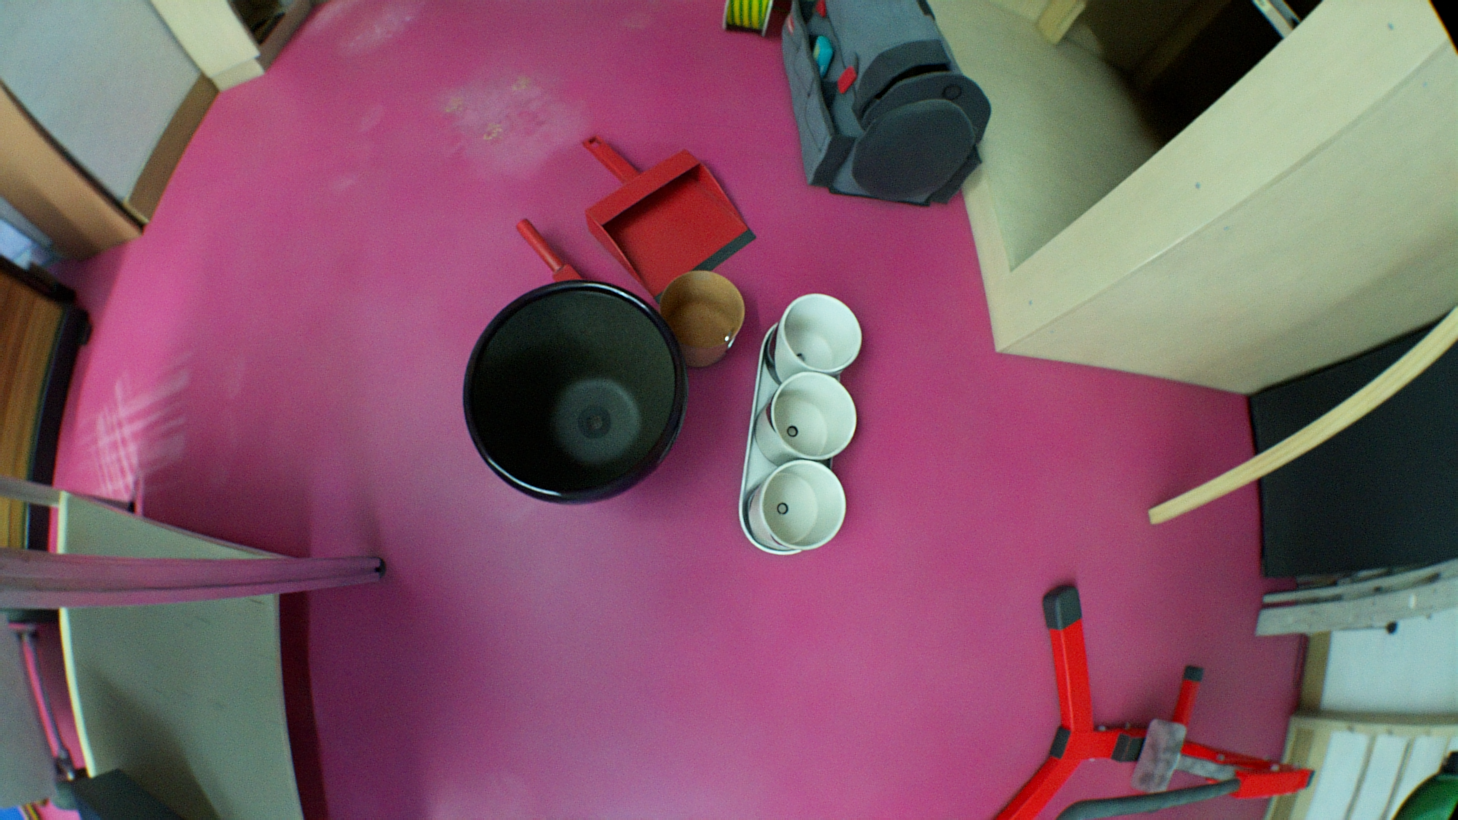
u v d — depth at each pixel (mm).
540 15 922
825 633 703
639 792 622
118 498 573
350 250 749
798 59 802
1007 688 708
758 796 637
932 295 845
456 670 633
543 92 862
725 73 917
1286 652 796
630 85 884
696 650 680
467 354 734
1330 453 593
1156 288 525
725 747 651
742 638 690
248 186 756
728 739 654
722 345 676
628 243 797
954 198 907
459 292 754
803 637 698
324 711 582
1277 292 431
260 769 360
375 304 734
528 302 533
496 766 606
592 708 645
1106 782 677
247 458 649
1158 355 764
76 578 136
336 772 558
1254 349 645
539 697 640
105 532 375
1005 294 799
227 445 647
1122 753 628
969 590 738
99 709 295
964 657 713
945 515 760
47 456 495
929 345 821
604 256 792
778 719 668
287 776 367
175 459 621
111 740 287
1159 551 797
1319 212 243
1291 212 272
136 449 604
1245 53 713
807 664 690
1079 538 780
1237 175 295
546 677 648
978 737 685
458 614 652
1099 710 711
